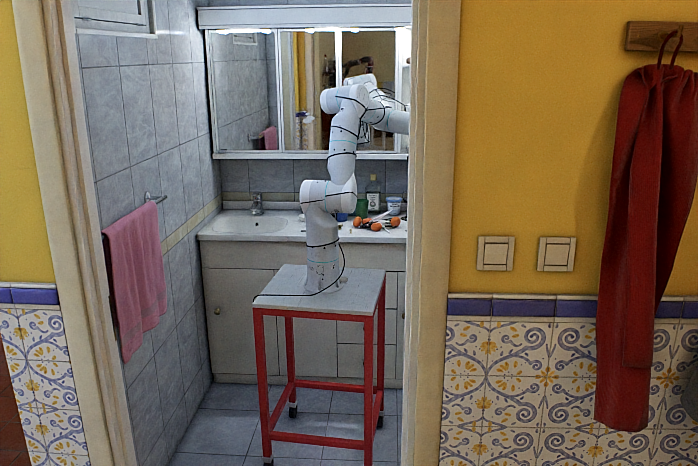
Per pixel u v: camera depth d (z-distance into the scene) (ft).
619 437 4.648
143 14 6.949
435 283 4.326
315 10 8.558
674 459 4.684
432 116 3.953
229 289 9.199
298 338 9.386
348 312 6.661
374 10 8.505
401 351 9.337
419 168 4.114
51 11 3.945
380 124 8.016
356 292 7.152
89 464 5.089
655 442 4.644
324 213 6.965
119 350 6.334
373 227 8.920
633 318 3.899
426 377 4.572
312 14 8.578
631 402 4.013
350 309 6.675
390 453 8.012
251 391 9.536
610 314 4.080
